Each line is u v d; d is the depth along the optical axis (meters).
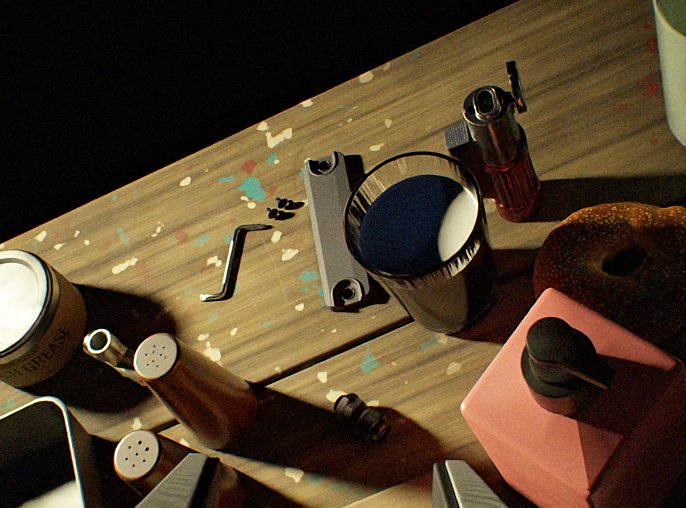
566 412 0.482
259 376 0.703
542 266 0.644
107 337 0.698
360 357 0.685
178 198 0.796
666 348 0.624
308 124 0.789
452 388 0.655
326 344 0.698
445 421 0.647
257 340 0.716
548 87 0.735
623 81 0.718
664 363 0.489
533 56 0.752
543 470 0.489
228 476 0.654
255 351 0.713
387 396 0.666
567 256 0.639
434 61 0.778
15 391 0.761
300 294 0.722
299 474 0.661
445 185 0.626
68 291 0.749
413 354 0.674
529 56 0.753
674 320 0.610
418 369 0.668
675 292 0.611
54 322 0.727
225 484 0.646
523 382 0.502
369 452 0.653
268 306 0.726
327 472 0.656
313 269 0.728
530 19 0.768
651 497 0.557
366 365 0.681
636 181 0.680
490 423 0.503
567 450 0.483
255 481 0.669
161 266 0.771
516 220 0.691
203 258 0.762
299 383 0.691
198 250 0.767
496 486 0.618
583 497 0.477
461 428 0.641
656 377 0.487
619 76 0.721
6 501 0.716
